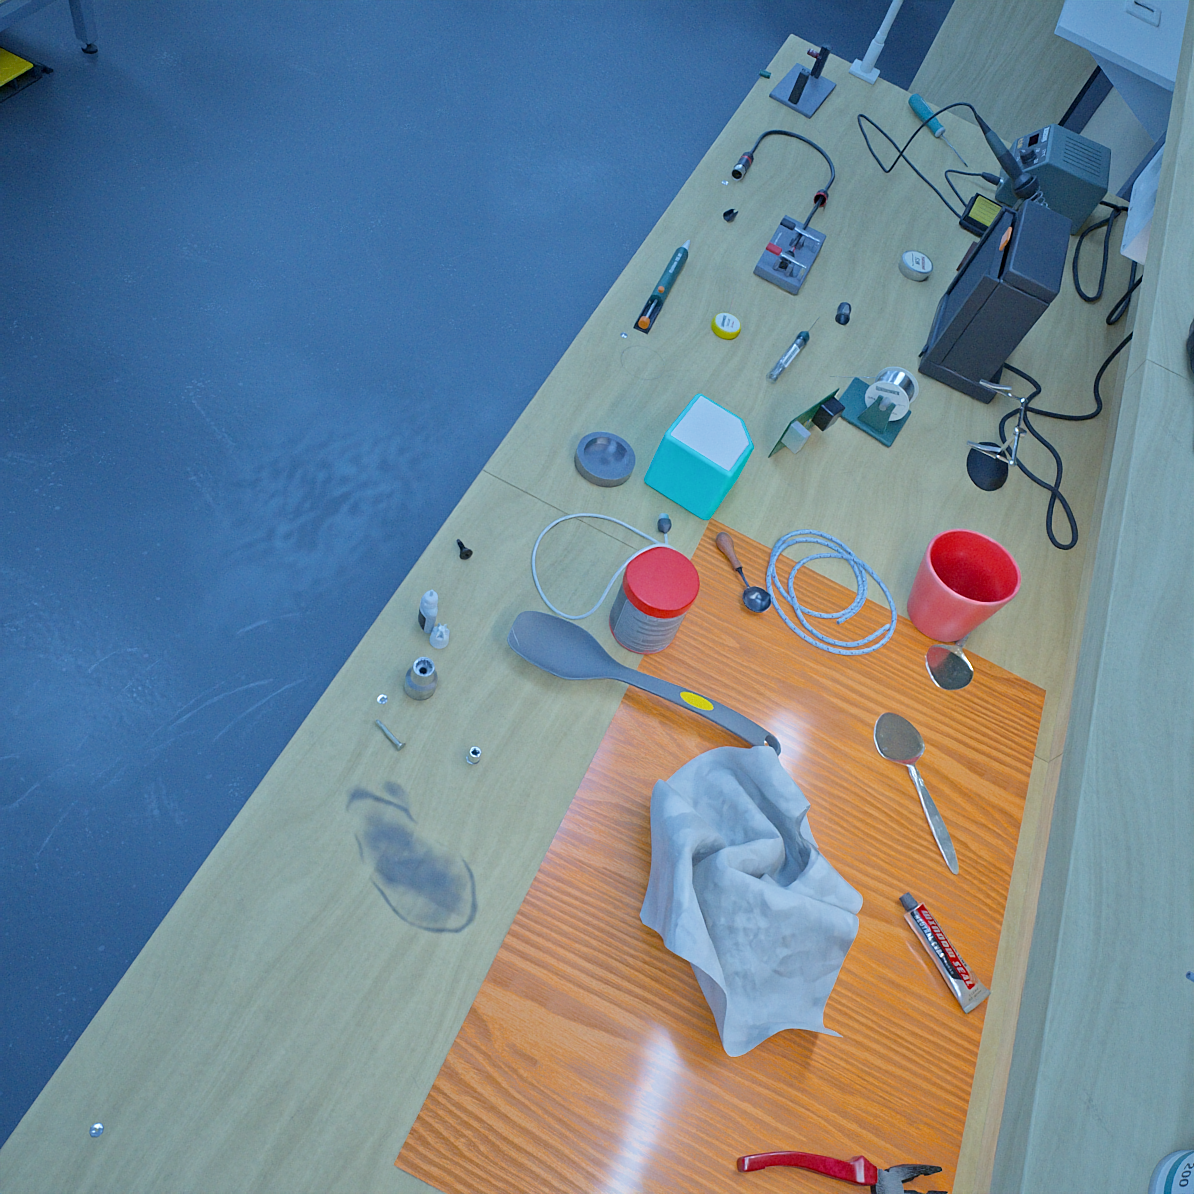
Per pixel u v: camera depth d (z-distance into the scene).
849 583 1.176
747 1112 0.846
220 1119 0.755
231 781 1.775
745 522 1.186
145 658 1.853
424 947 0.853
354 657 0.976
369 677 0.969
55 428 2.057
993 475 1.308
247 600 1.962
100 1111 0.740
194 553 1.987
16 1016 1.518
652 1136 0.819
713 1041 0.869
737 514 1.189
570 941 0.884
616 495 1.160
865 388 1.348
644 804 0.968
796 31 3.648
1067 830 0.507
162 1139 0.740
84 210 2.380
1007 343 1.315
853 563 1.187
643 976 0.884
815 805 1.012
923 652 1.148
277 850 0.865
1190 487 0.660
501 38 3.170
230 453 2.128
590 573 1.094
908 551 1.225
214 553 1.998
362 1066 0.796
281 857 0.863
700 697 1.007
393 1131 0.778
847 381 1.360
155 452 2.085
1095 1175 0.414
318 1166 0.755
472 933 0.869
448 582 1.045
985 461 1.316
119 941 1.603
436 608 0.982
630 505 1.157
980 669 1.155
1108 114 3.064
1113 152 2.755
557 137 2.974
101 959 1.584
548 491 1.139
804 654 1.106
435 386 2.361
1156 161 1.027
